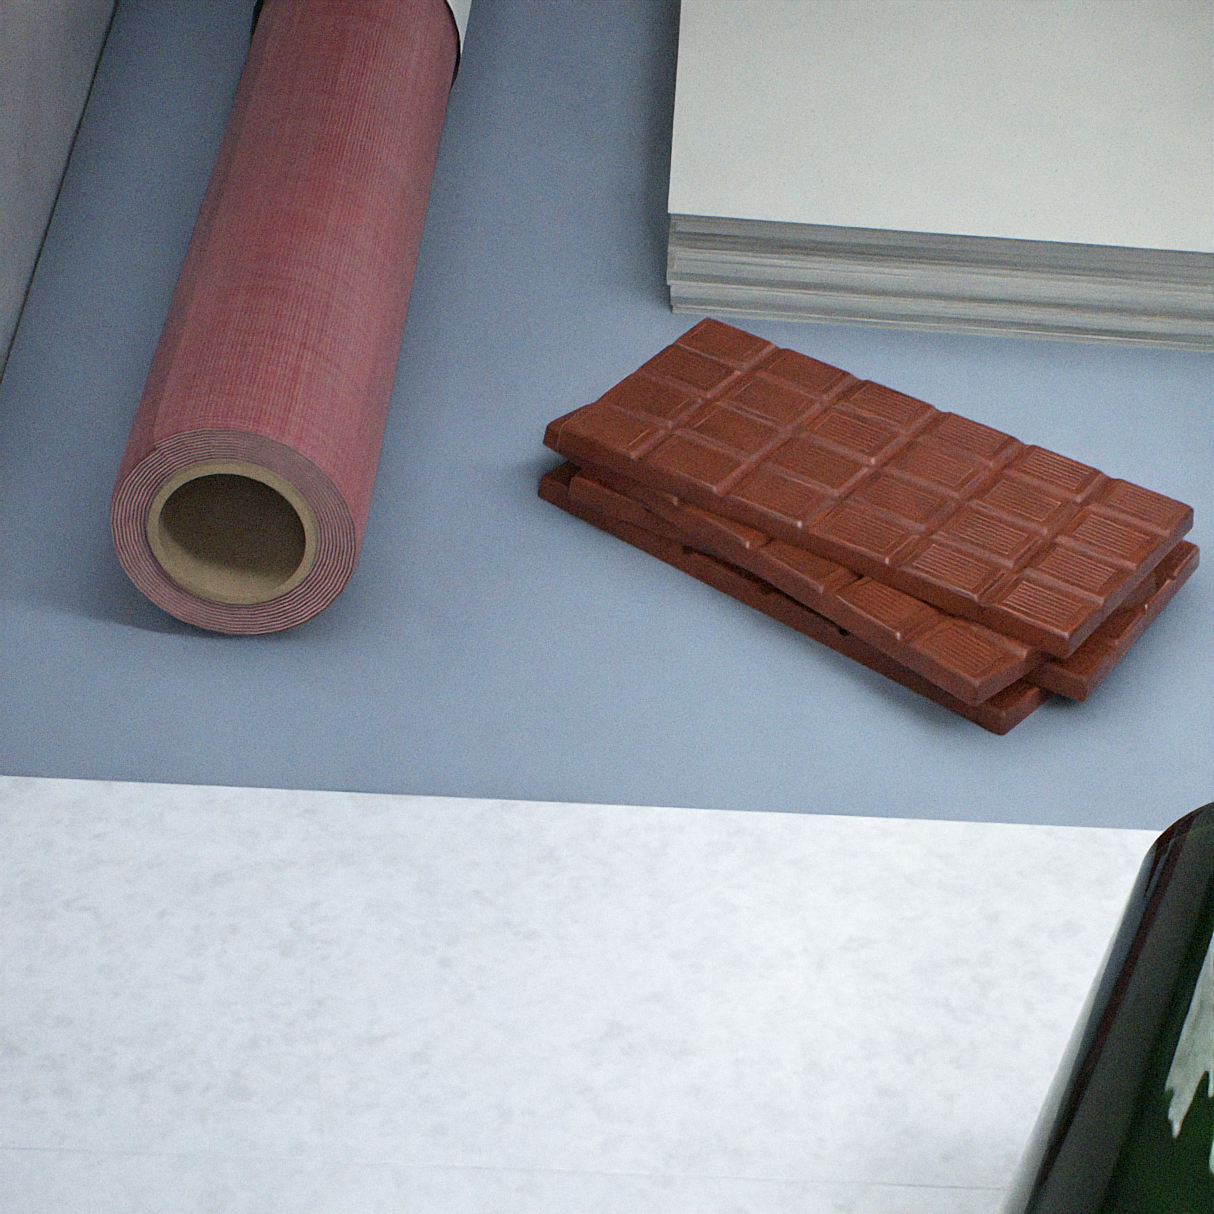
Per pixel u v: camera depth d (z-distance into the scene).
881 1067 0.669
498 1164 0.639
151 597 0.801
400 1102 0.651
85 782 0.723
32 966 0.675
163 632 0.811
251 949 0.684
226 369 0.786
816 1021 0.678
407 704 0.795
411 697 0.797
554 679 0.807
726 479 0.835
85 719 0.781
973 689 0.785
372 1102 0.650
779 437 0.853
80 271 0.947
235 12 1.088
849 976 0.690
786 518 0.822
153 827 0.713
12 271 0.919
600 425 0.850
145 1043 0.659
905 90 0.998
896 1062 0.670
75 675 0.794
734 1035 0.673
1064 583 0.808
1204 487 0.898
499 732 0.788
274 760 0.774
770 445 0.850
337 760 0.775
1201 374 0.946
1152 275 0.942
